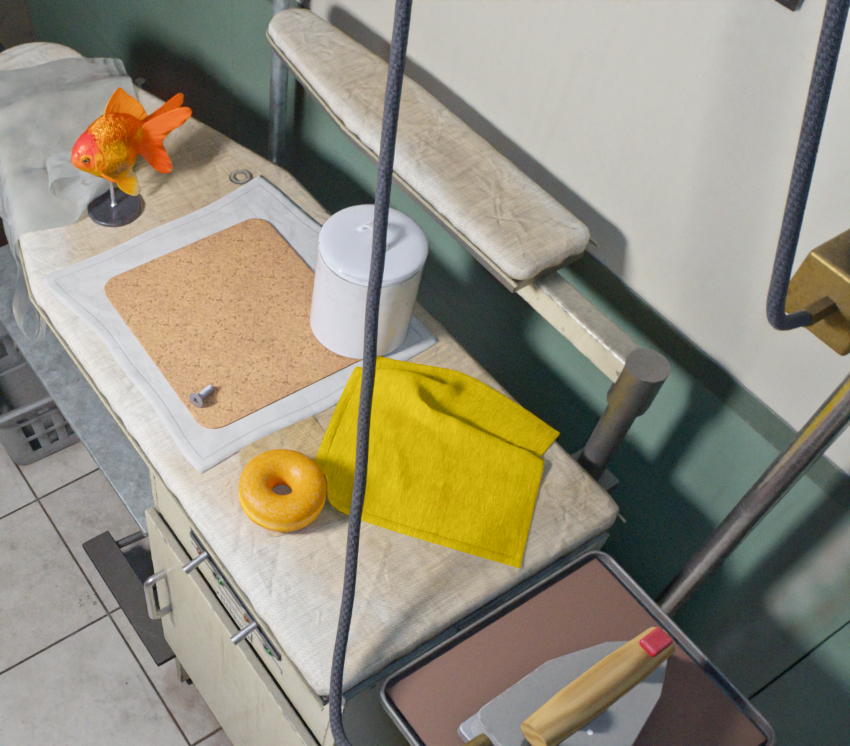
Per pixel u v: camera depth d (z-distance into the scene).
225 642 1.268
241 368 1.136
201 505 1.044
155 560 1.425
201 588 1.261
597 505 1.034
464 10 1.083
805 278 0.743
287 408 1.107
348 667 0.944
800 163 0.606
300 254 1.235
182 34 1.699
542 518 1.027
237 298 1.193
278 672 1.162
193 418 1.102
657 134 0.938
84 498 2.137
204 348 1.153
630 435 1.174
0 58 1.461
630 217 1.015
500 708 0.887
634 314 1.072
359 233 1.060
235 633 1.227
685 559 1.193
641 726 0.876
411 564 1.002
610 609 0.991
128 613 1.807
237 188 1.302
